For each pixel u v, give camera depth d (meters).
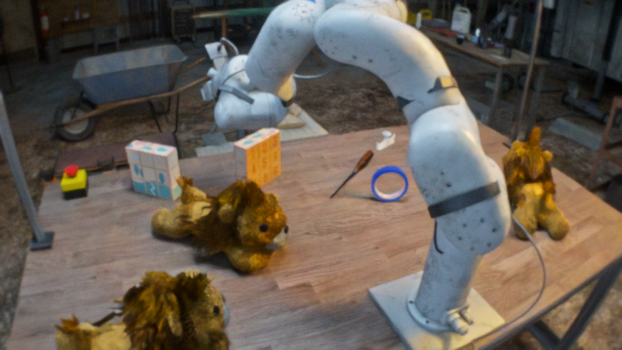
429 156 0.466
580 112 4.241
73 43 6.210
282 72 0.656
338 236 0.928
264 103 0.815
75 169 0.993
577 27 4.776
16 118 3.565
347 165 1.221
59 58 5.697
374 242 0.912
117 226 0.918
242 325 0.693
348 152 1.296
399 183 1.139
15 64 5.774
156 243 0.876
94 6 5.901
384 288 0.765
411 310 0.702
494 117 3.258
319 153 1.283
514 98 4.443
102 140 3.116
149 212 0.977
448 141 0.453
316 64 5.182
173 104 3.835
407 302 0.720
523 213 0.929
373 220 0.985
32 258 0.782
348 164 1.227
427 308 0.676
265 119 0.822
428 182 0.482
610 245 0.879
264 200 0.772
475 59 3.016
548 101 4.479
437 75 0.500
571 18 4.830
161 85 3.011
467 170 0.457
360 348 0.656
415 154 0.478
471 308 0.713
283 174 1.164
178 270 0.806
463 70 5.362
